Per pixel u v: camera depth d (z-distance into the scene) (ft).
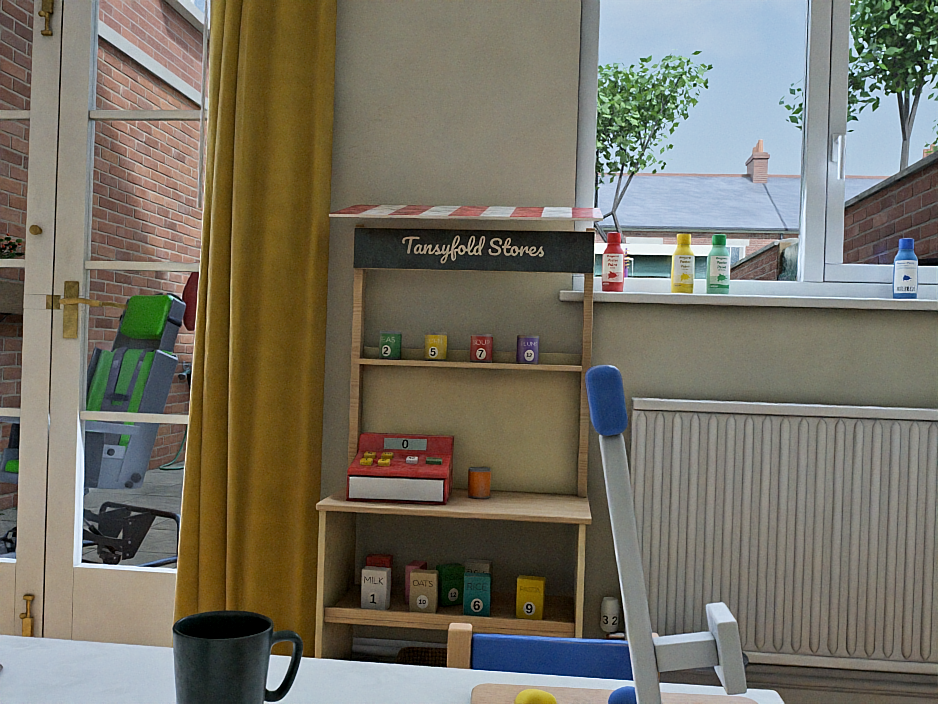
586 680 3.100
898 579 6.661
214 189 7.060
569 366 6.732
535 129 7.256
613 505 1.718
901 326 6.943
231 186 7.058
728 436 6.776
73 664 3.087
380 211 6.655
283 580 7.129
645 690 1.709
